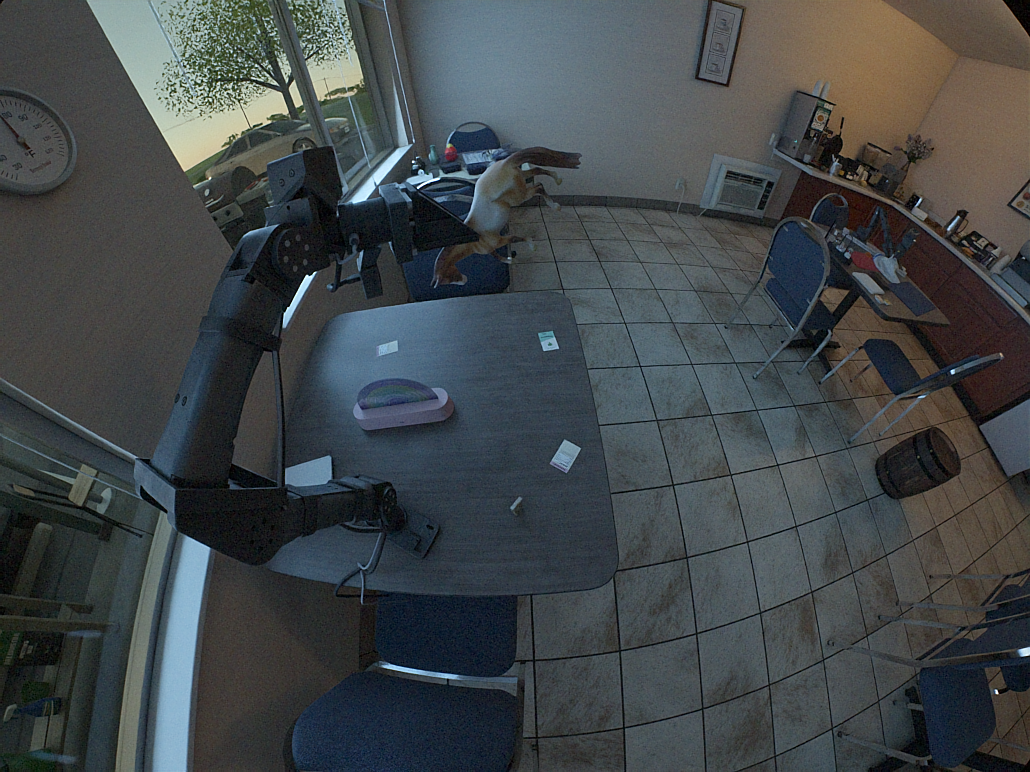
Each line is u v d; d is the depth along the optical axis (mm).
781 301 1282
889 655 461
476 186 328
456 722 394
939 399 1253
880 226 1743
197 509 152
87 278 222
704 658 854
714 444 1356
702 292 1959
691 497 1235
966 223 1015
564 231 2443
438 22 1314
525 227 2511
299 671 575
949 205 1121
